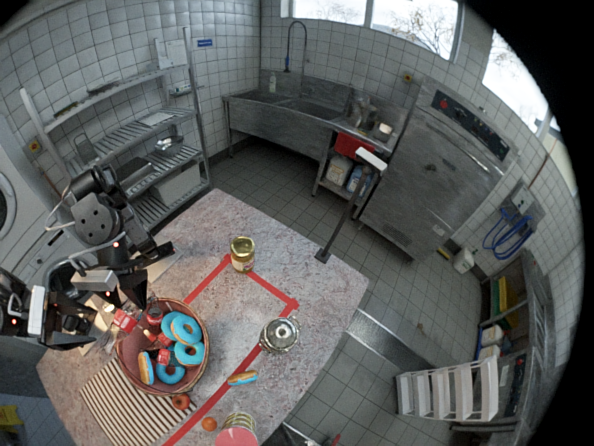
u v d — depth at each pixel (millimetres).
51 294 263
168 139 1593
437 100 562
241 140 2588
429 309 1389
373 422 965
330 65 1342
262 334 574
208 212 978
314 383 1189
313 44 1226
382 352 1268
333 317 694
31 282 851
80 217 211
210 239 890
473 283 1467
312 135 1578
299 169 2422
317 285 764
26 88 391
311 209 2031
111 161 1403
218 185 2258
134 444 434
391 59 880
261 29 1324
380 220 1559
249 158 2566
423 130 785
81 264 1137
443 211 1020
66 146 975
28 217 676
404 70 881
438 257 1688
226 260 832
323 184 1907
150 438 458
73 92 732
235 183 2269
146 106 1308
